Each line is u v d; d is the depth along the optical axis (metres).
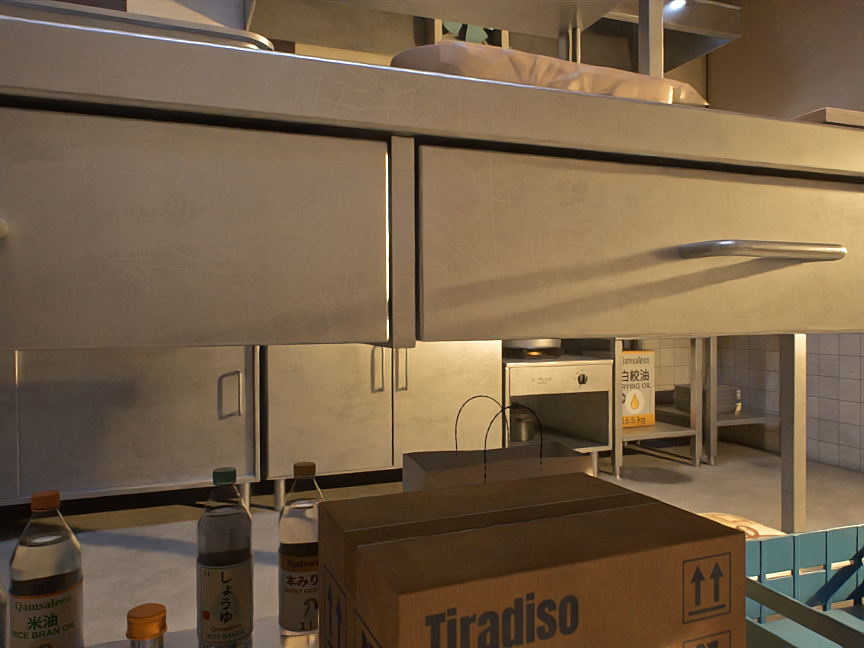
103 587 1.698
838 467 2.961
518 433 2.874
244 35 0.463
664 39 3.288
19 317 0.345
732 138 0.503
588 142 0.457
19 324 0.345
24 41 0.338
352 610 0.693
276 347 2.288
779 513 2.291
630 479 2.767
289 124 0.394
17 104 0.354
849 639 0.747
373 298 0.412
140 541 2.041
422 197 0.424
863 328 0.566
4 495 2.021
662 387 3.610
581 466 1.103
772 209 0.528
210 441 2.255
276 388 2.289
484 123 0.429
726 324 0.513
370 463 2.410
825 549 1.084
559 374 2.688
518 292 0.448
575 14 1.198
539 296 0.454
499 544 0.681
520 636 0.609
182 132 0.372
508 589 0.604
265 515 2.298
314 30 2.915
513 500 0.840
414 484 1.064
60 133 0.351
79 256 0.355
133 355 2.168
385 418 2.429
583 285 0.466
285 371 2.299
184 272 0.373
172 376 2.210
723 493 2.547
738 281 0.516
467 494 0.869
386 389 2.429
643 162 0.499
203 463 2.248
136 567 1.831
